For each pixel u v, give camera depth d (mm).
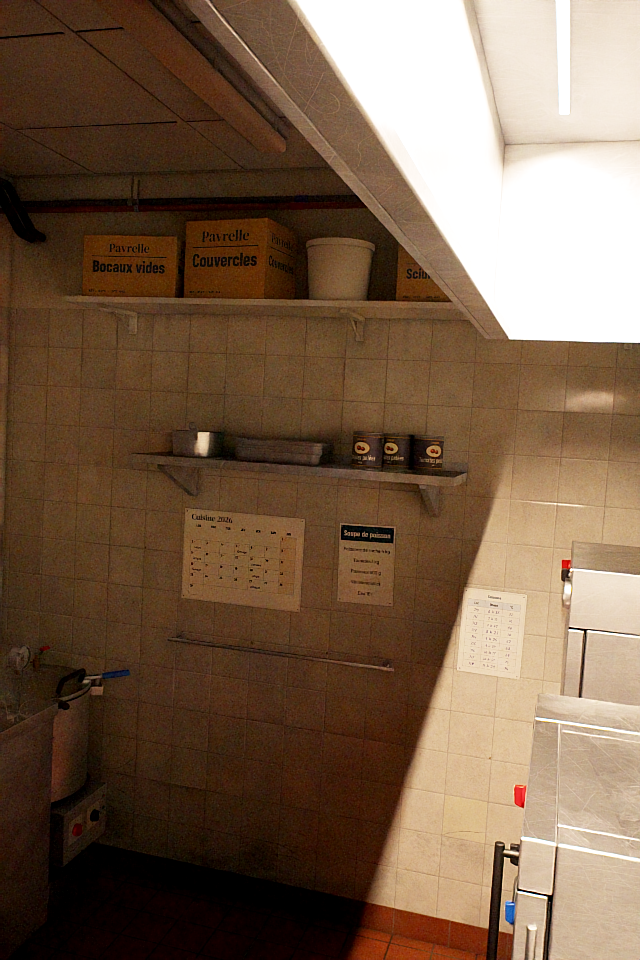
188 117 2518
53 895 3018
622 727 1479
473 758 2930
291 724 3113
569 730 1449
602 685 2101
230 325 3090
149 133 2686
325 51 423
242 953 2897
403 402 2926
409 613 2964
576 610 2108
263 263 2749
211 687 3196
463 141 1158
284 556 3079
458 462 2885
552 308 1708
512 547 2851
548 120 1566
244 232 2772
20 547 3398
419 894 3013
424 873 3003
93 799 3092
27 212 3181
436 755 2966
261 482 3091
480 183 1377
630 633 2075
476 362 2849
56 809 2947
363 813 3055
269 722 3137
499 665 2882
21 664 3055
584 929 1045
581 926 1046
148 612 3253
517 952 1074
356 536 2998
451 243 869
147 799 3302
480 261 1460
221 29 403
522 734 2877
